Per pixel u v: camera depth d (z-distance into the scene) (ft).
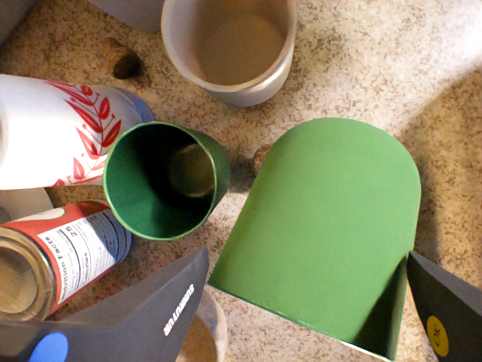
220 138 0.928
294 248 0.341
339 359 0.965
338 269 0.326
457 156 0.844
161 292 0.304
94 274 0.808
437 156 0.851
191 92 0.923
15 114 0.499
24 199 1.011
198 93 0.920
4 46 0.987
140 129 0.671
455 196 0.858
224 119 0.920
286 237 0.351
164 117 0.944
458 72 0.817
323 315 0.308
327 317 0.307
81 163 0.670
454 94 0.825
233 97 0.676
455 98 0.826
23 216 1.026
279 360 0.994
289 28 0.577
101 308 0.272
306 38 0.859
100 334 0.228
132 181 0.793
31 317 0.671
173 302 0.326
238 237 0.400
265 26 0.815
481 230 0.859
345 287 0.320
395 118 0.854
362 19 0.833
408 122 0.850
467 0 0.793
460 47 0.809
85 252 0.760
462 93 0.822
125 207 0.726
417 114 0.845
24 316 0.676
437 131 0.843
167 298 0.315
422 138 0.851
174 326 0.330
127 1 0.662
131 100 0.876
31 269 0.658
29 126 0.522
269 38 0.821
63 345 0.197
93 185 1.005
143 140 0.759
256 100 0.775
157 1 0.721
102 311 0.267
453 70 0.818
